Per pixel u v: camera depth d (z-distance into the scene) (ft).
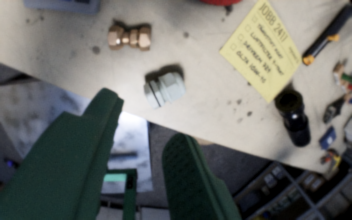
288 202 4.109
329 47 0.645
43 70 0.508
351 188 2.711
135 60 0.559
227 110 0.746
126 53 0.541
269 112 0.807
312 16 0.542
